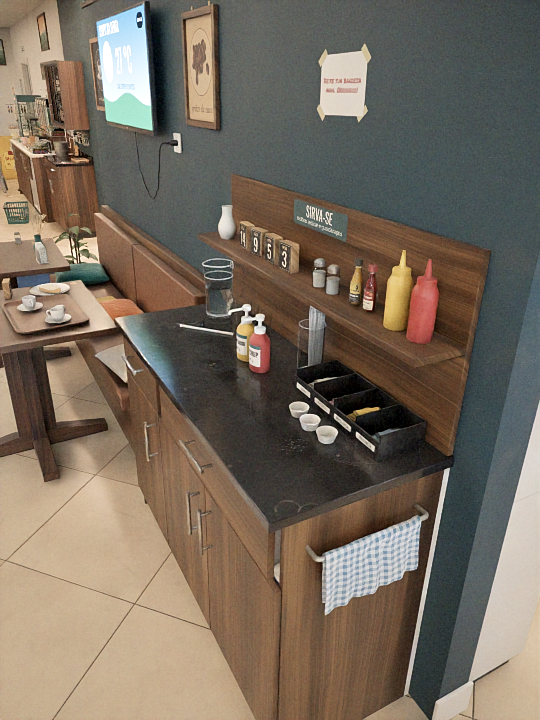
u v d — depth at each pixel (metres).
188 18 2.278
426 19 1.224
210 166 2.405
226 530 1.524
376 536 1.303
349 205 1.592
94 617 2.044
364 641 1.556
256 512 1.227
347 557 1.275
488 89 1.120
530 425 1.318
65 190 6.785
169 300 2.928
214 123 2.240
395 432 1.363
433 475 1.403
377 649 1.606
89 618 2.040
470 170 1.196
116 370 2.704
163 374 1.778
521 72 1.050
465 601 1.507
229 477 1.342
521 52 1.043
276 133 1.871
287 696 1.481
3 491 2.669
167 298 2.952
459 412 1.353
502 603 1.665
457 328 1.287
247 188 2.092
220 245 2.057
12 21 10.114
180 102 2.568
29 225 7.722
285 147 1.838
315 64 1.609
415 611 1.624
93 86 3.939
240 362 1.865
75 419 3.253
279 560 1.342
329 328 1.772
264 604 1.367
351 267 1.606
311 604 1.373
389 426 1.497
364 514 1.333
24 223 7.818
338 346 1.745
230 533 1.498
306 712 1.557
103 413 3.318
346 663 1.556
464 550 1.440
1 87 11.565
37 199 8.068
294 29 1.668
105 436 3.100
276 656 1.392
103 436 3.100
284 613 1.336
